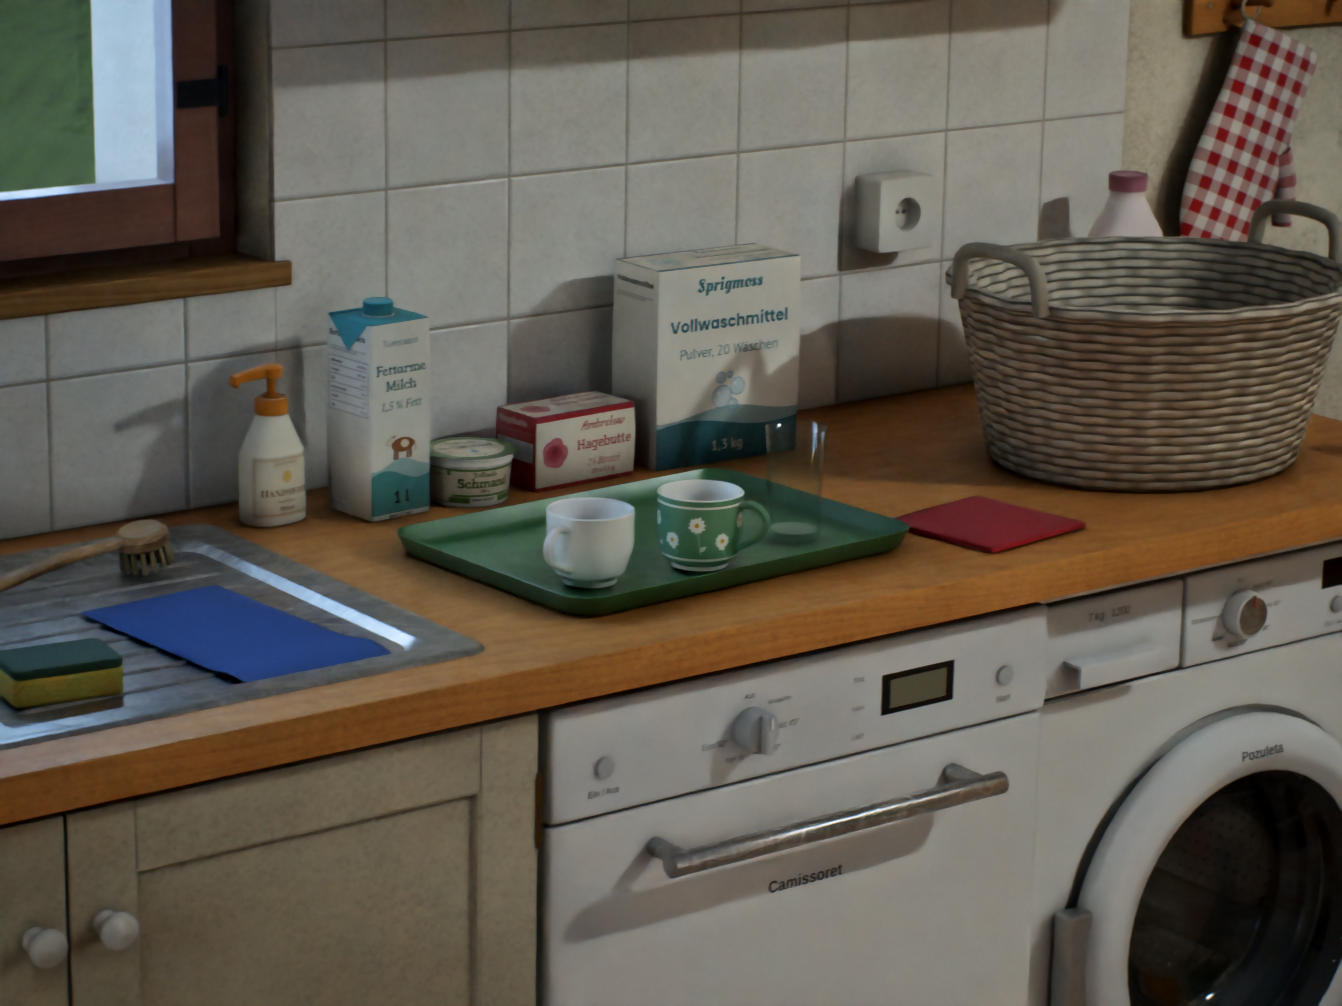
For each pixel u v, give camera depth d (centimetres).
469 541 333.4
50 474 332.8
